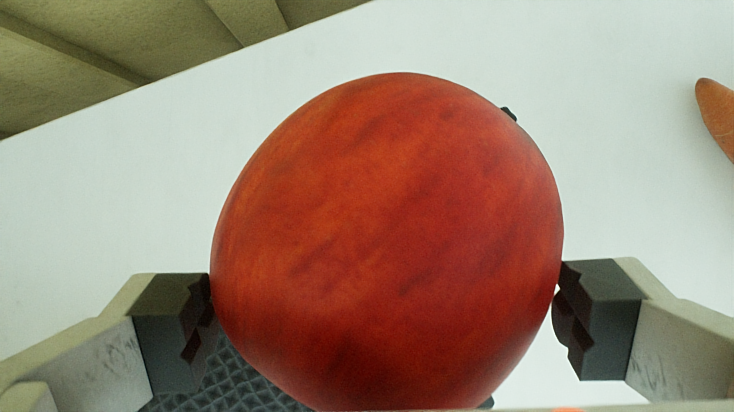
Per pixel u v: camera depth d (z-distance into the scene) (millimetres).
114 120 302
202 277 98
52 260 305
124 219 305
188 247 306
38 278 306
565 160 308
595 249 311
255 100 303
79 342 78
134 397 89
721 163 310
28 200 303
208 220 306
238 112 303
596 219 310
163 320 86
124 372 86
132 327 86
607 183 309
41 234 304
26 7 309
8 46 315
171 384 92
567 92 307
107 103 302
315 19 529
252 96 303
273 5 412
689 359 79
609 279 91
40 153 302
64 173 303
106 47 408
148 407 267
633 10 305
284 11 476
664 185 310
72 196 304
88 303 307
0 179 303
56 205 304
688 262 312
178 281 96
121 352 85
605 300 85
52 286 306
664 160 309
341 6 520
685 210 311
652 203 310
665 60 307
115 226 305
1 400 66
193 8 398
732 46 307
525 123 307
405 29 303
